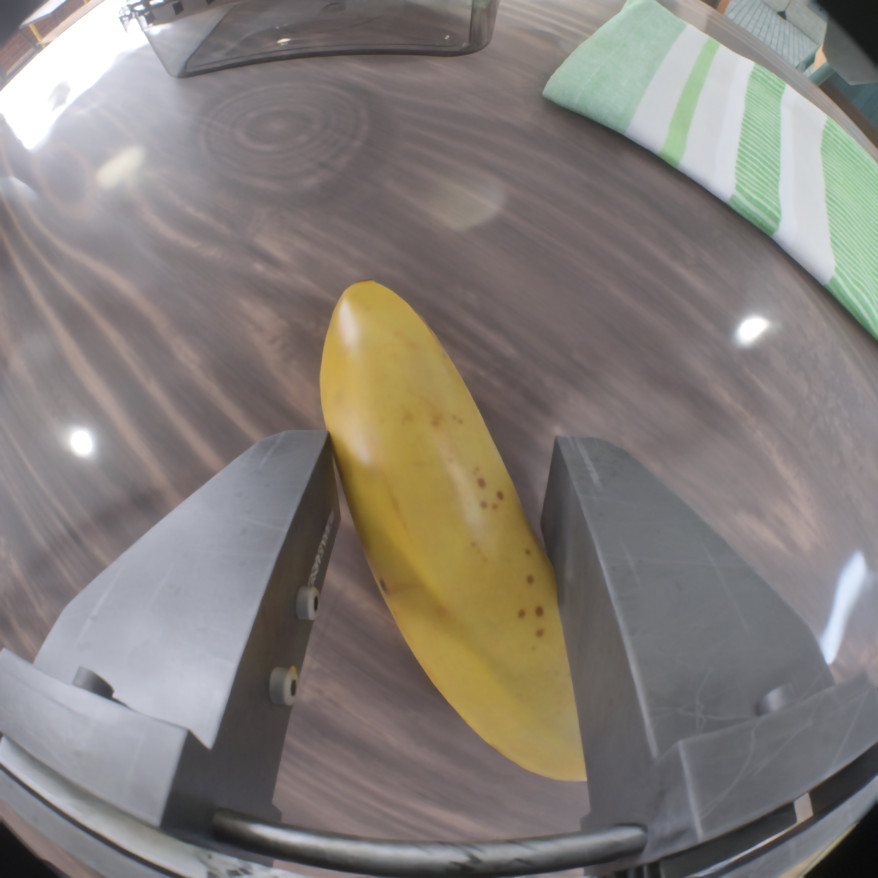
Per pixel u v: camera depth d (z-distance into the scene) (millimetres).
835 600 117
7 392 125
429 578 83
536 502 123
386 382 91
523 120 146
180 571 61
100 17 191
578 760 78
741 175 135
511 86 150
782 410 129
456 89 149
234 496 78
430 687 113
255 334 129
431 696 113
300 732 110
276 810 50
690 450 126
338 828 103
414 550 84
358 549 120
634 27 144
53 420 124
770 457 126
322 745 109
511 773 108
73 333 129
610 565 64
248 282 132
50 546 116
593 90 134
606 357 130
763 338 133
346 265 133
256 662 54
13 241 138
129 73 159
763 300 136
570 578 80
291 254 134
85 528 118
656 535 69
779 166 138
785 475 125
